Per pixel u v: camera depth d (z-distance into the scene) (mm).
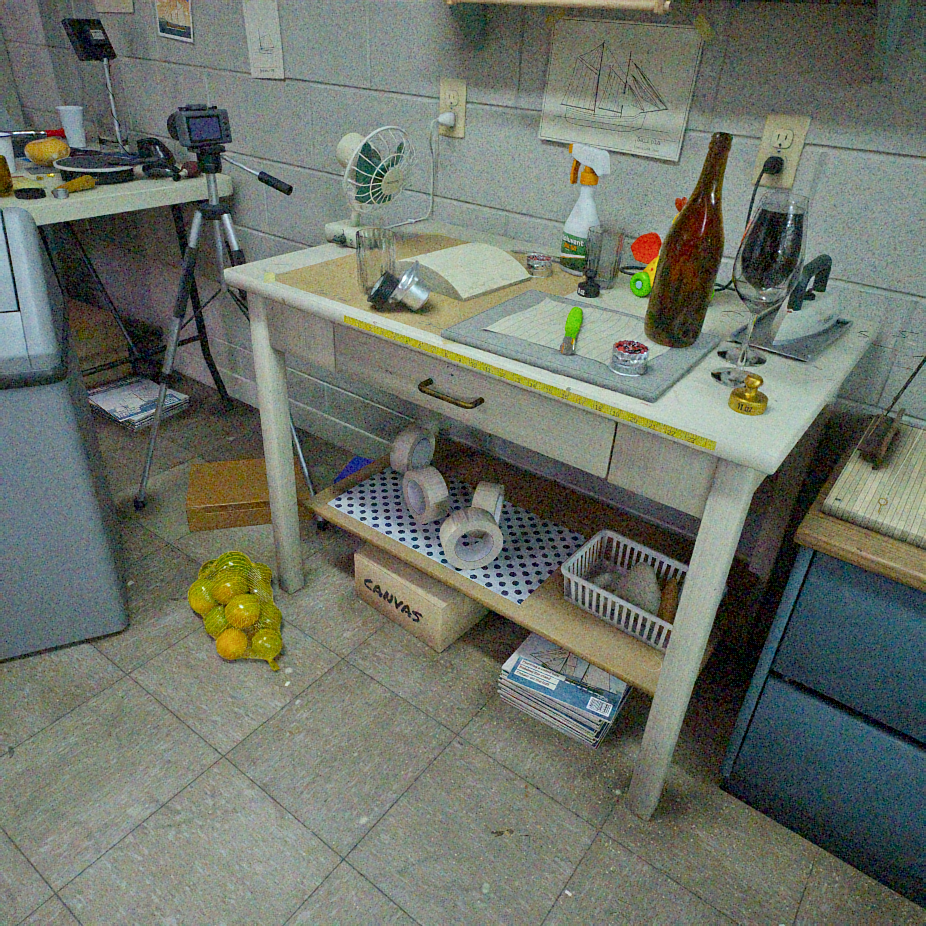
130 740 1347
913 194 1154
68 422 1300
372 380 1235
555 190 1515
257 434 2331
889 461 1117
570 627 1347
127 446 2230
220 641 1496
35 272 1247
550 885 1158
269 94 1891
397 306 1194
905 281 1206
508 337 1069
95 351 2454
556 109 1437
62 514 1376
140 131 2282
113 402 2363
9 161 1934
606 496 1749
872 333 1195
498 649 1584
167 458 2182
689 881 1175
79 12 2227
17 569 1395
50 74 2450
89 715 1390
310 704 1435
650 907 1138
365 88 1704
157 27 2046
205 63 1988
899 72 1105
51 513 1366
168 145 2224
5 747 1324
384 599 1625
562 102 1425
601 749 1379
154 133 2241
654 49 1292
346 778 1301
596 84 1374
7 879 1129
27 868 1145
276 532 1622
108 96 2307
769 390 982
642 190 1406
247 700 1436
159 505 1977
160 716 1395
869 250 1219
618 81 1349
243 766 1312
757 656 1605
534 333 1086
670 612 1322
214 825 1216
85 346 2418
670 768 1351
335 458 2229
